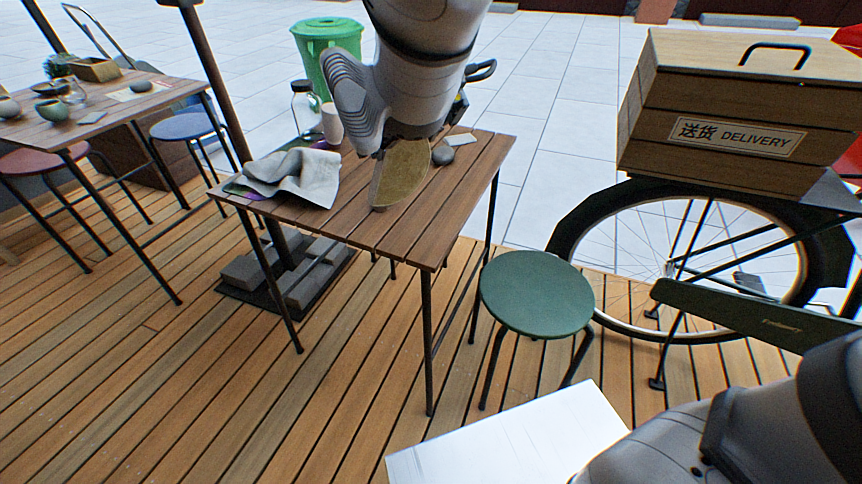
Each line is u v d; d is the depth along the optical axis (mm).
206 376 1232
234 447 1065
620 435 517
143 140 1672
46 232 1810
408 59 209
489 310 889
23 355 1298
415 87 252
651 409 1143
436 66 214
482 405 1119
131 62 2086
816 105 601
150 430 1106
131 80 1366
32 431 1105
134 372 1245
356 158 913
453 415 1130
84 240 1764
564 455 497
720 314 1021
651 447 218
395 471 484
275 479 1003
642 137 730
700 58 663
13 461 1052
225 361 1273
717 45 729
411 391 1188
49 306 1462
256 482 1013
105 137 1940
